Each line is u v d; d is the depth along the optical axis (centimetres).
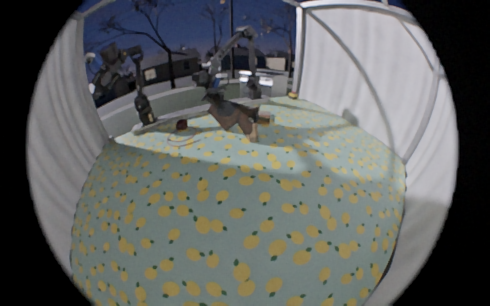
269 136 60.1
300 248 21.9
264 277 17.4
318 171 41.2
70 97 19.9
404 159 35.3
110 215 23.6
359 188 32.5
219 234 26.0
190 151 51.6
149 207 29.8
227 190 36.7
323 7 46.8
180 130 66.9
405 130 35.0
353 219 24.4
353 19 34.2
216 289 15.0
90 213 20.3
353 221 23.9
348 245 18.9
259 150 51.7
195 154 50.1
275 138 58.7
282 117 78.4
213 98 55.7
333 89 83.6
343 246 19.2
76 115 27.8
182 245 22.7
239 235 25.9
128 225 23.3
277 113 83.7
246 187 37.5
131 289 8.5
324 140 57.4
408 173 28.7
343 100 79.8
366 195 29.5
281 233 25.7
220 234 26.0
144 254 18.2
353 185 34.1
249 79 87.1
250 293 14.4
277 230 26.5
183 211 30.4
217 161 46.8
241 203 33.2
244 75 246.0
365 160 43.7
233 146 54.0
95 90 18.9
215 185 38.1
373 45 34.3
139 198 31.6
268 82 209.4
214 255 21.7
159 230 24.8
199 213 30.3
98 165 41.6
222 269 19.0
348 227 23.0
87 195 25.6
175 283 14.5
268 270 18.6
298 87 120.4
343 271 13.7
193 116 81.4
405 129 34.9
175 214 29.3
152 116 68.5
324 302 8.8
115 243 17.1
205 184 38.3
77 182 24.6
